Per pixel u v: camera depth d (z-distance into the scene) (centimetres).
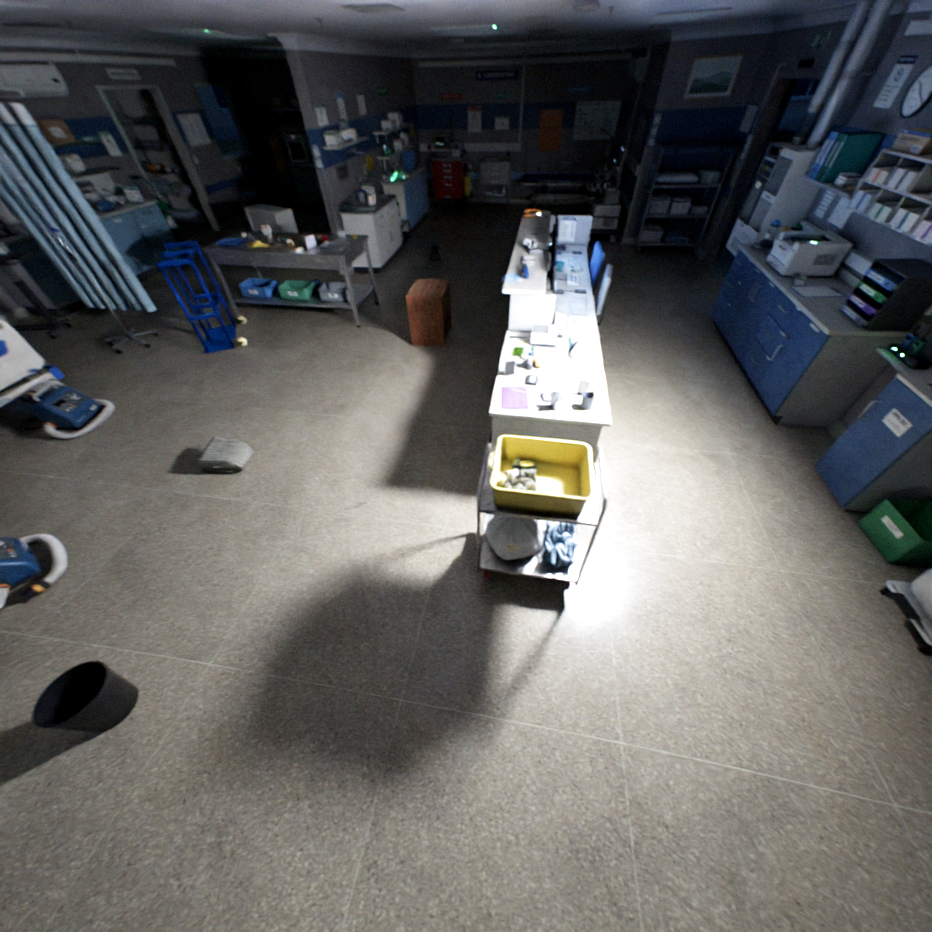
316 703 203.4
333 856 164.5
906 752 187.1
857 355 301.8
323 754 188.2
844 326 295.3
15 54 516.0
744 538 269.8
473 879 159.0
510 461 222.8
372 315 533.8
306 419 373.7
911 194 272.8
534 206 904.4
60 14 323.5
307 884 159.5
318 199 951.6
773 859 162.8
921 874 160.2
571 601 240.1
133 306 480.1
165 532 282.8
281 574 256.9
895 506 262.7
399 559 263.5
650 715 196.9
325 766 184.9
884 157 303.6
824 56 429.3
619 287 586.7
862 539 268.0
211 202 812.9
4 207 517.9
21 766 190.0
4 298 523.8
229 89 837.9
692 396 388.1
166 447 348.5
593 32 538.0
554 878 158.9
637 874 159.6
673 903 154.6
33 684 214.6
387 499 301.1
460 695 204.7
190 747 191.9
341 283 511.2
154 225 643.3
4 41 506.4
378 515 290.3
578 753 186.4
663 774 180.8
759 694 203.1
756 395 387.0
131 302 476.9
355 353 461.2
